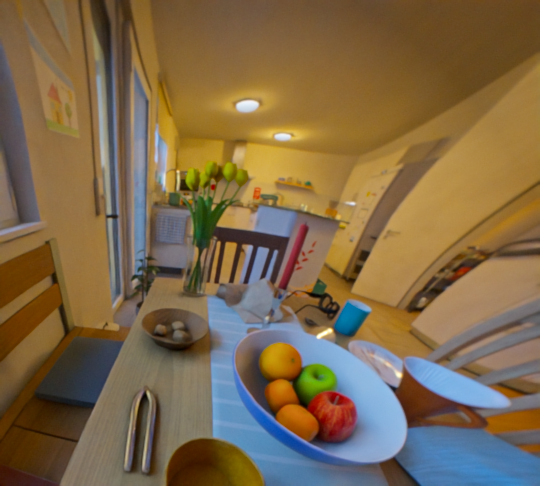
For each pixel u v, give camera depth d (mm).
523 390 1412
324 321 638
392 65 1805
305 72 1730
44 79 537
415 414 312
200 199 498
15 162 601
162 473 297
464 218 1992
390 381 422
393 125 2602
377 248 2457
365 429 286
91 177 1020
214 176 502
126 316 2150
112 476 293
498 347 525
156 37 1417
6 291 638
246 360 392
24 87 483
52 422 696
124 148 1494
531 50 2112
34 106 529
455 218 2006
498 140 1752
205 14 1307
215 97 2136
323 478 281
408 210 2079
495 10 1690
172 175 4039
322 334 450
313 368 338
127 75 1136
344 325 567
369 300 2898
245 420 359
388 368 461
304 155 3814
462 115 2397
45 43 525
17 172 626
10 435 656
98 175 1086
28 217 742
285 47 1521
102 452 319
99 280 1427
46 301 860
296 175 4148
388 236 2307
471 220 1990
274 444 326
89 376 805
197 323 543
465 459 280
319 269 1861
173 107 2494
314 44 1530
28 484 516
